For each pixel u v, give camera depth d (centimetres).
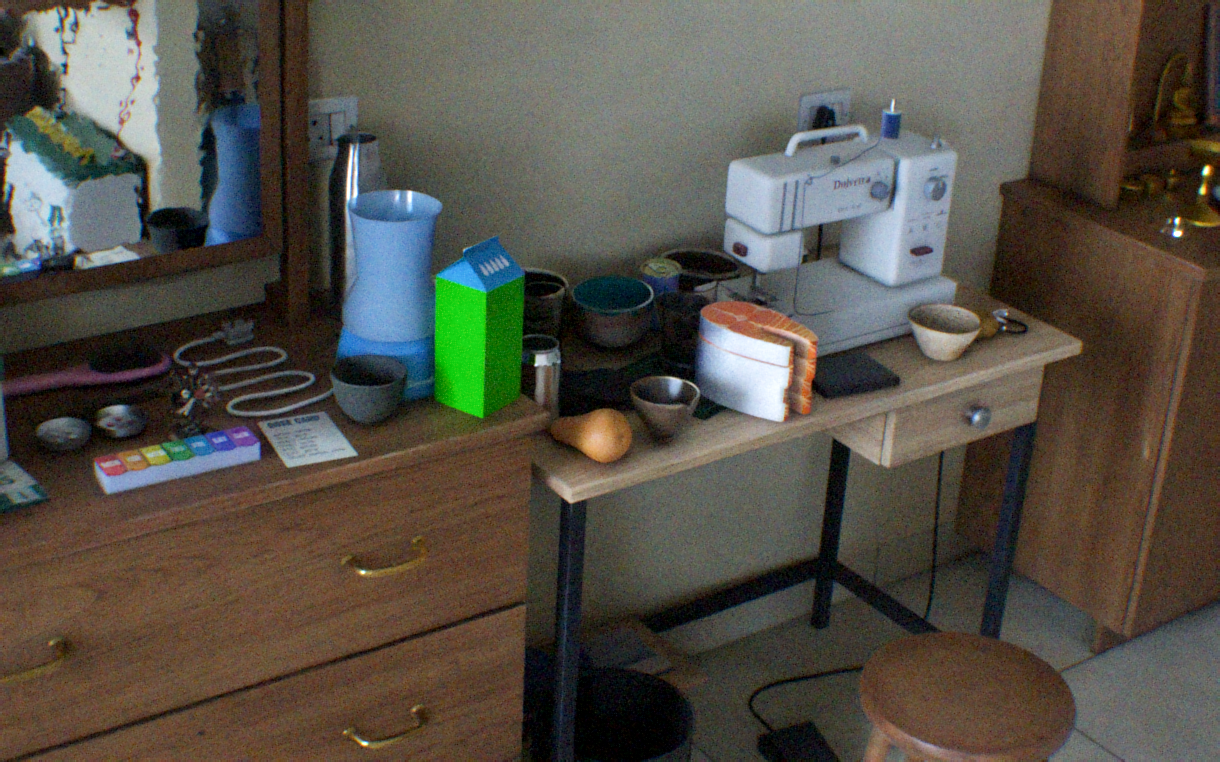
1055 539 333.5
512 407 219.0
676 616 309.6
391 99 244.9
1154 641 335.8
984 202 325.3
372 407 209.5
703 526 313.5
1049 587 337.2
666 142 276.3
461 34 247.5
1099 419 318.6
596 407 238.9
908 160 260.8
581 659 290.7
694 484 308.2
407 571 216.5
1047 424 329.5
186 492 195.3
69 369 217.6
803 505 327.1
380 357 215.7
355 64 239.6
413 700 225.0
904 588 349.4
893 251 266.4
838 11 286.9
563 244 272.0
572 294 258.0
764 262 252.9
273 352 229.6
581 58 261.0
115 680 197.5
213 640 203.4
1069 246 316.4
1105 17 306.3
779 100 286.6
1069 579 332.4
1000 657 247.4
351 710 219.6
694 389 234.6
